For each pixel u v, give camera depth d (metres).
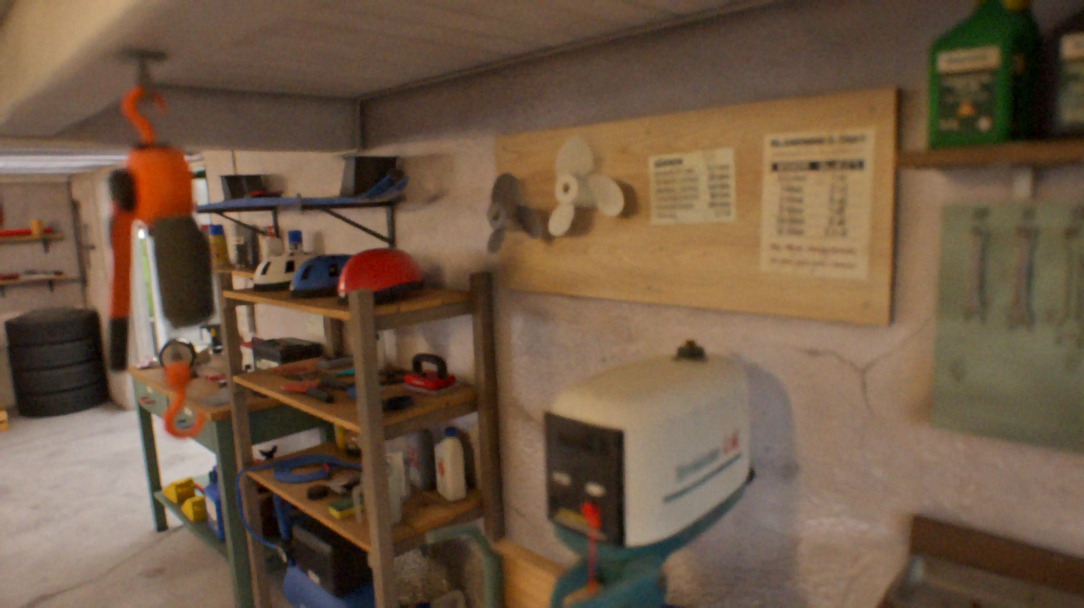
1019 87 0.961
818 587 1.387
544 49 1.653
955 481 1.173
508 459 2.034
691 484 1.101
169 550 3.077
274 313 3.057
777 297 1.338
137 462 4.188
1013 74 0.964
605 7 1.293
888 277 1.186
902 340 1.206
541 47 1.629
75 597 2.698
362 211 2.413
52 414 5.181
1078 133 0.847
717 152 1.384
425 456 2.127
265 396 2.549
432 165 2.094
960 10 1.072
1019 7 0.955
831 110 1.214
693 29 1.409
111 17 0.722
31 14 0.990
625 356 1.663
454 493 2.053
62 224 5.636
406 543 1.879
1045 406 1.032
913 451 1.218
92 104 1.252
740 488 1.256
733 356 1.454
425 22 1.354
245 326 3.225
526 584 1.297
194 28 0.775
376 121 2.274
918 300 1.178
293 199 2.112
